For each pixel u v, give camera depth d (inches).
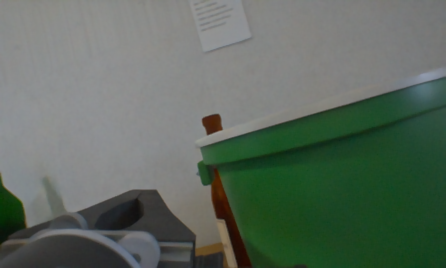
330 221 5.65
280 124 5.53
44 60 23.14
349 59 20.25
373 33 20.12
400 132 5.39
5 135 23.27
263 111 20.81
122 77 22.23
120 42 22.38
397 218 5.37
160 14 22.09
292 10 20.89
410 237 5.37
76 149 22.43
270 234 6.60
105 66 22.44
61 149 22.59
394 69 19.84
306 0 20.80
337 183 5.53
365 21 20.22
